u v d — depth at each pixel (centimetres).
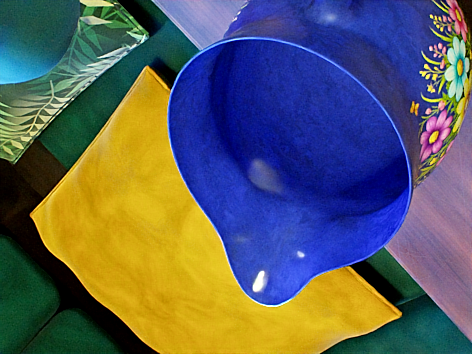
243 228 31.5
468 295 43.6
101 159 88.5
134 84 83.5
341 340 91.9
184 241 85.5
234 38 25.5
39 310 111.0
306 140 35.7
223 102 32.7
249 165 32.9
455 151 38.4
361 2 26.7
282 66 36.2
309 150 35.5
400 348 93.8
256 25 26.7
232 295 87.2
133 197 85.7
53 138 102.6
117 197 87.5
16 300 109.4
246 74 34.4
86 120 97.1
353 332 86.0
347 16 26.1
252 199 31.8
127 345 125.3
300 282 30.7
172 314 94.3
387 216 28.7
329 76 37.4
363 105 37.1
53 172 122.1
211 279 87.1
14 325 107.6
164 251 88.0
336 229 30.5
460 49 28.6
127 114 83.5
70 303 122.6
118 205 87.9
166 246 87.3
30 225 124.2
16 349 107.4
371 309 84.3
